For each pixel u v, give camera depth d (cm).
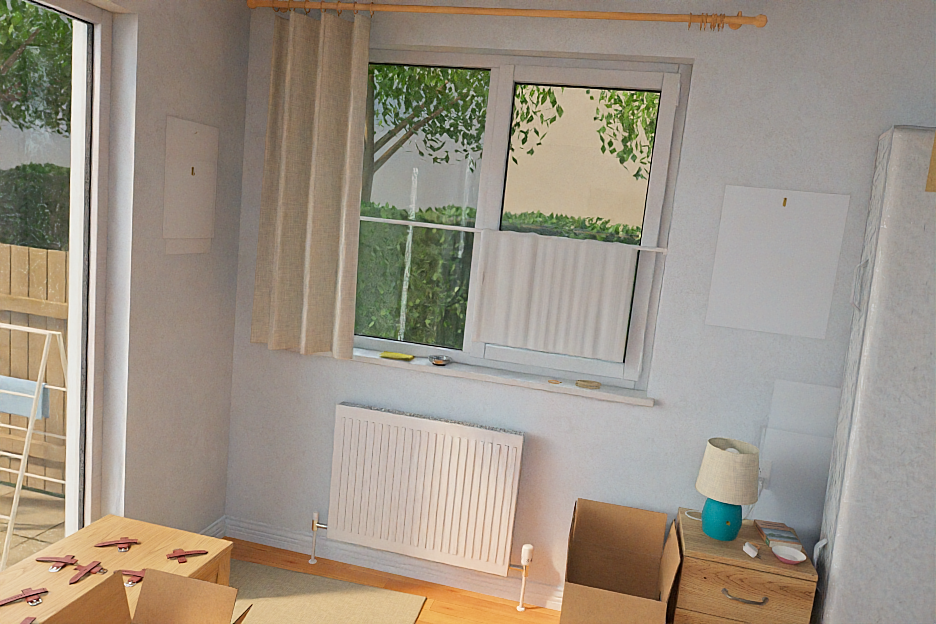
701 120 254.4
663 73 262.4
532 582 290.7
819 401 256.4
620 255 269.4
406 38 276.4
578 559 275.8
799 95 245.9
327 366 301.7
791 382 257.9
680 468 271.3
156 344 259.7
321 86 268.8
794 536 248.6
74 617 136.4
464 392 288.4
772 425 261.3
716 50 250.4
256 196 299.9
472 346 292.8
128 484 254.8
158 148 246.8
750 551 233.4
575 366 283.5
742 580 231.6
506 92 276.9
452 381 289.0
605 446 277.2
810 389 256.6
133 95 232.7
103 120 232.8
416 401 293.9
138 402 254.2
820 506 260.8
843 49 240.9
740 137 252.0
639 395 272.0
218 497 315.6
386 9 263.3
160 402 266.5
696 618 236.8
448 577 298.7
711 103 252.9
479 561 285.6
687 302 263.2
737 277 258.0
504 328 283.4
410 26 275.4
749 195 253.6
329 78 270.6
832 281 250.5
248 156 298.6
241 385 312.8
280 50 280.2
